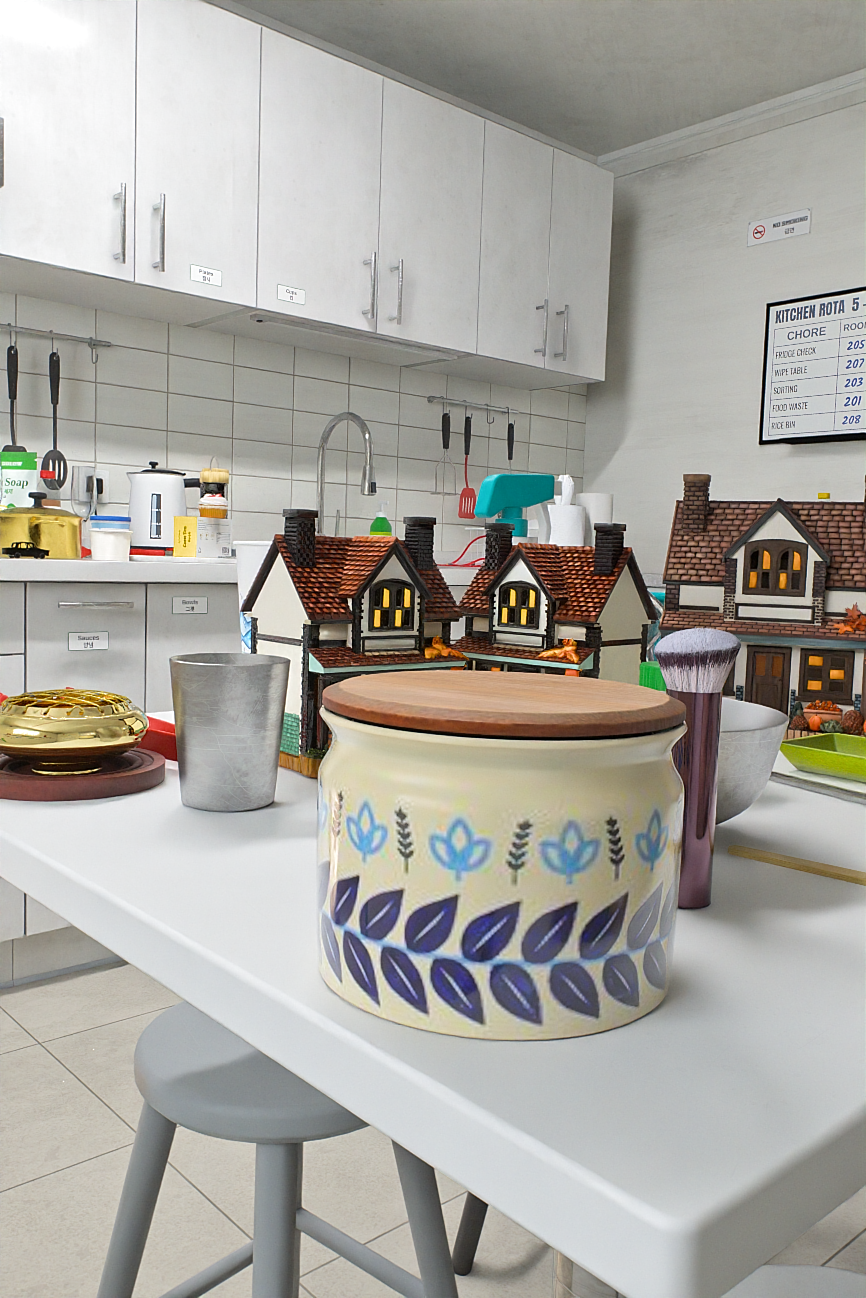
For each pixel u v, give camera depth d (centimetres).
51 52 222.1
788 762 81.7
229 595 232.5
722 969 39.3
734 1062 32.0
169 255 243.3
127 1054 187.1
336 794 35.2
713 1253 24.7
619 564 79.9
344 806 34.8
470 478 356.9
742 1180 25.8
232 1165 154.4
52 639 207.1
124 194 230.5
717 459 352.1
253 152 255.3
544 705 34.1
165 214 241.8
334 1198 147.3
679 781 36.4
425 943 32.9
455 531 354.4
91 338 262.2
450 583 270.3
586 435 393.3
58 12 222.3
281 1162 85.3
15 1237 136.9
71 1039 192.1
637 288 374.1
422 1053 31.9
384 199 282.3
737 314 344.9
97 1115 166.8
